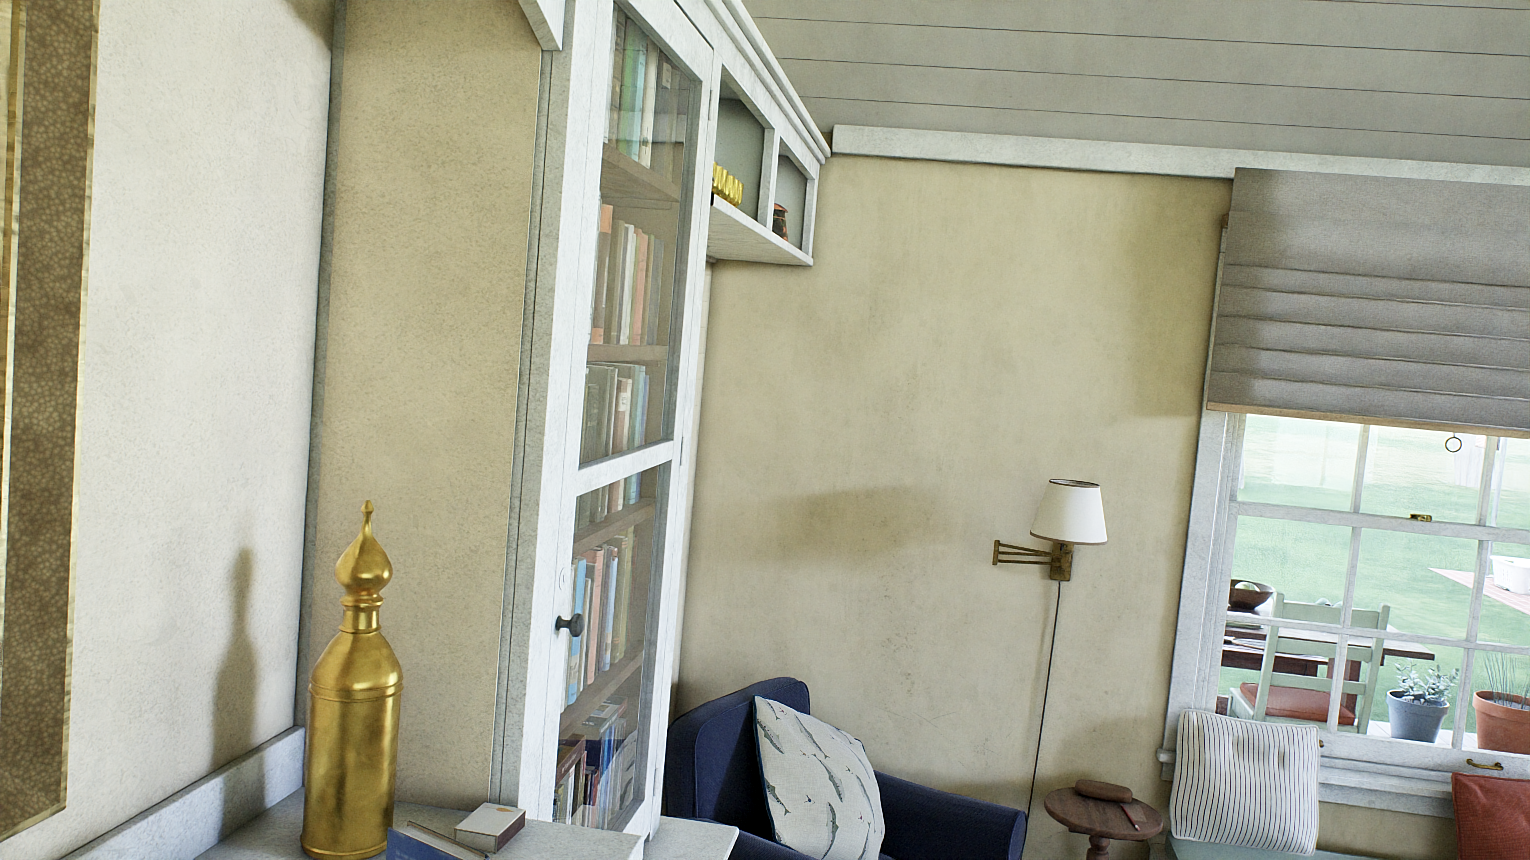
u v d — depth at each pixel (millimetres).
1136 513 3476
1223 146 3340
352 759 1208
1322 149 3294
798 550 3628
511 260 1321
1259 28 2992
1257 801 3266
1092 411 3475
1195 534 3440
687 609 3690
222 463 1210
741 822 3136
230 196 1180
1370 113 3163
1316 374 3308
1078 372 3474
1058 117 3343
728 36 2089
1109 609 3505
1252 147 3327
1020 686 3557
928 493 3559
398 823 1324
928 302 3523
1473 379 3249
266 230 1246
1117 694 3517
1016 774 3576
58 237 914
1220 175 3353
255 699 1313
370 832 1226
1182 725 3412
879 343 3552
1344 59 3031
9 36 868
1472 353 3241
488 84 1311
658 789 2125
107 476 1044
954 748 3598
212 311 1169
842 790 3093
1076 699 3535
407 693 1372
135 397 1070
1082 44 3117
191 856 1196
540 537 1351
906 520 3574
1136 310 3439
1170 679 3483
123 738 1100
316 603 1381
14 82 872
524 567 1347
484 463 1340
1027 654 3548
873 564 3597
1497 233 3193
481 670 1357
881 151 3485
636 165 1701
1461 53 2964
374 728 1216
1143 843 3534
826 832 3006
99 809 1077
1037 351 3487
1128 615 3498
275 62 1233
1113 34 3075
